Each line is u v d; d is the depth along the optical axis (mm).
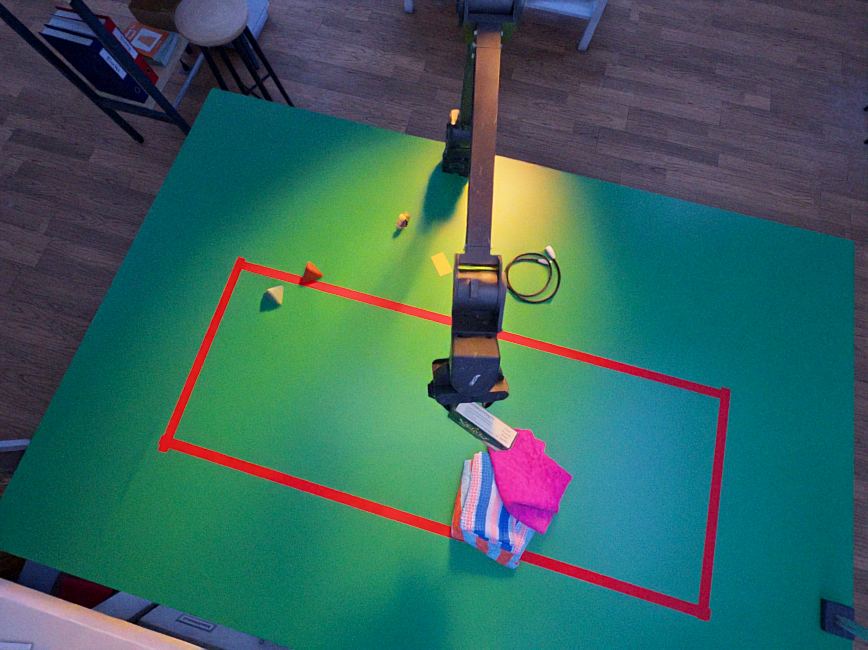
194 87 2186
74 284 1891
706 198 2011
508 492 740
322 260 952
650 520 807
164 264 950
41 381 1773
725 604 769
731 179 2039
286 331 908
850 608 757
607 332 907
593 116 2138
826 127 2121
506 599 771
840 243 965
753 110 2149
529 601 770
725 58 2239
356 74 2209
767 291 933
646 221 980
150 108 1802
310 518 807
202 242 964
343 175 1012
